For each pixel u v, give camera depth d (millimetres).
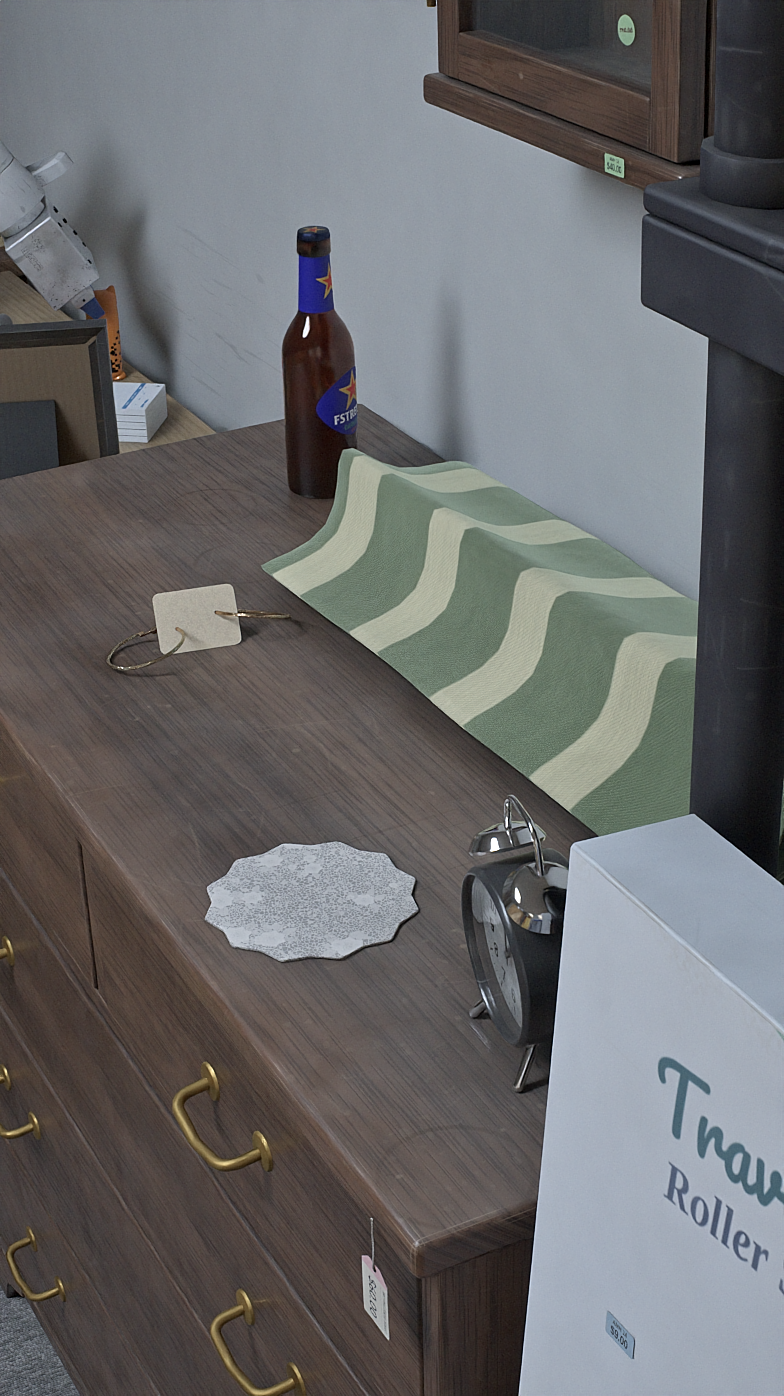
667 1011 851
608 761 1381
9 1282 2169
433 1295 1092
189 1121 1320
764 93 775
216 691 1547
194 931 1287
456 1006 1217
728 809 920
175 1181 1488
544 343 1743
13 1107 1928
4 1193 2081
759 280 772
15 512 1835
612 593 1481
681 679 1344
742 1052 808
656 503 1653
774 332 772
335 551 1667
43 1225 1949
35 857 1611
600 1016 899
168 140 2358
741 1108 815
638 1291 911
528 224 1718
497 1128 1123
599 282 1646
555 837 1368
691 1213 861
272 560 1680
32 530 1801
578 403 1719
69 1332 1976
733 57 775
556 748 1407
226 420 2406
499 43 1445
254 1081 1268
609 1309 937
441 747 1470
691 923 844
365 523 1652
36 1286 2062
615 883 871
